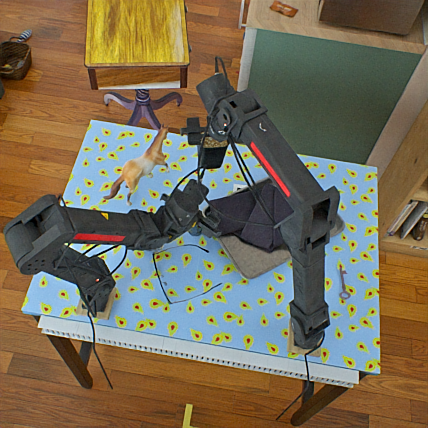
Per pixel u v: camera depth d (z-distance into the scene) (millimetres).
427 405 1990
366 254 1338
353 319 1243
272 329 1217
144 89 2248
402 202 1957
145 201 1375
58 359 1984
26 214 871
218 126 1006
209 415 1917
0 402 1891
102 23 1919
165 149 1469
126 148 1461
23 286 2126
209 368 2006
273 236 1309
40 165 2441
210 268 1287
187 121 1122
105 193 1379
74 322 1196
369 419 1949
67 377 1952
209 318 1220
